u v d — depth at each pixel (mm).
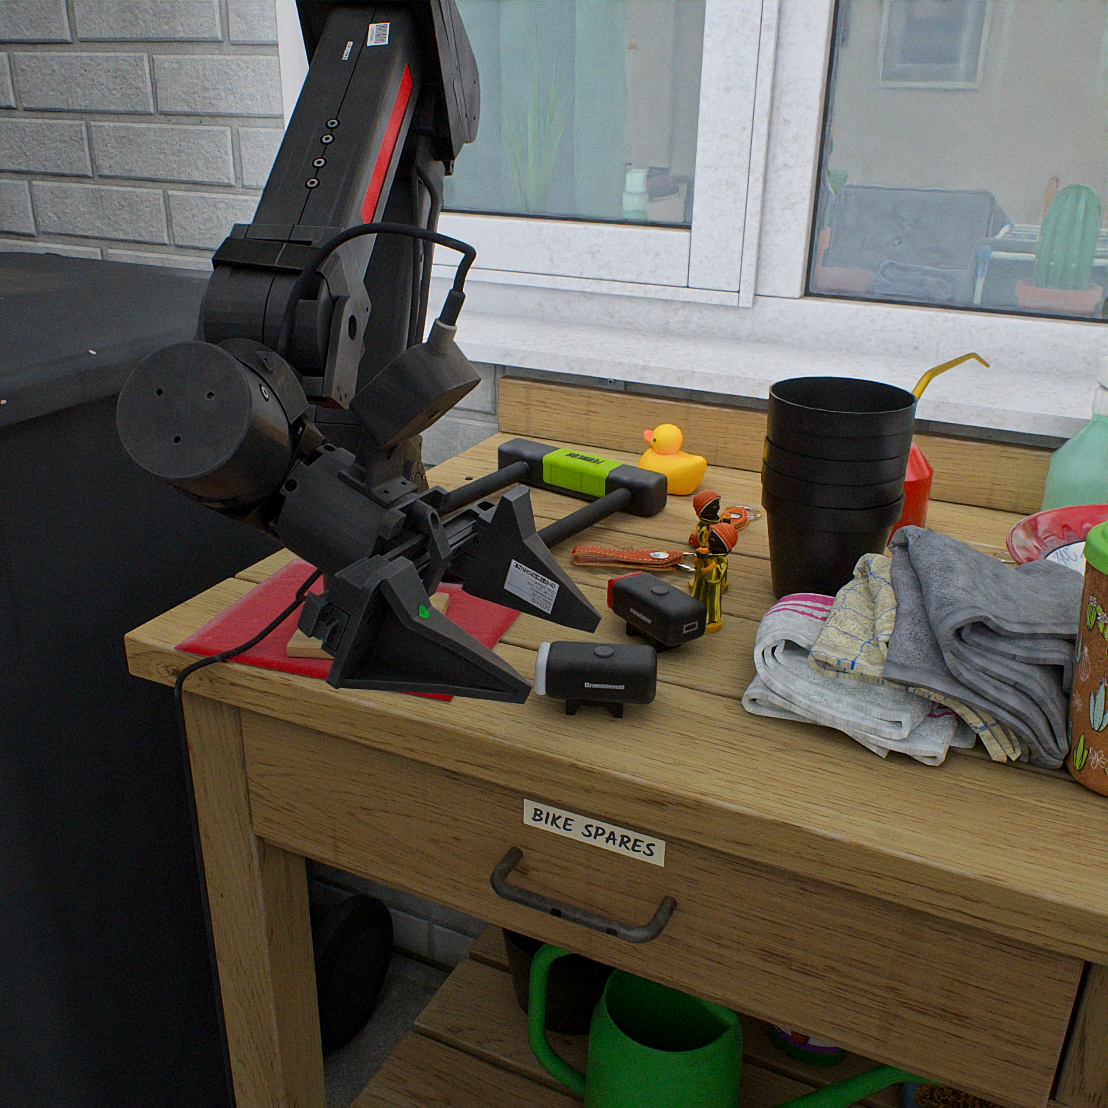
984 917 534
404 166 686
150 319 921
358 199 578
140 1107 1139
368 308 596
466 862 696
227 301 535
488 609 781
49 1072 1022
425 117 689
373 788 709
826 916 591
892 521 754
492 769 639
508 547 565
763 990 628
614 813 611
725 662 720
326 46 627
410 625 465
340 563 515
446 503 545
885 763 614
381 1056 1427
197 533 1013
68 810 945
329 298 539
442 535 524
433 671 487
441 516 940
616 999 1063
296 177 577
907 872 543
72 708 922
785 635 655
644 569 856
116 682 962
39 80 1329
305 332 530
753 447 1070
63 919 971
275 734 732
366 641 478
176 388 469
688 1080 944
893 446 726
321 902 1643
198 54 1223
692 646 740
